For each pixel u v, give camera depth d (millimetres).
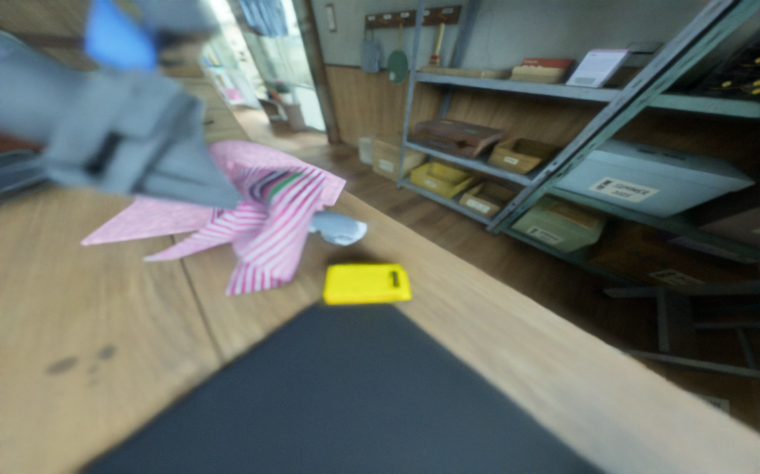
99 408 119
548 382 141
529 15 765
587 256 967
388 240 246
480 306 184
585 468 109
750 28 527
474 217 1202
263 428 114
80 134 90
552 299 864
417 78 874
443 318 173
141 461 103
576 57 755
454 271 214
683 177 566
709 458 116
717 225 589
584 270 1004
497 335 164
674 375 477
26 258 199
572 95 590
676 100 479
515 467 108
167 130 114
